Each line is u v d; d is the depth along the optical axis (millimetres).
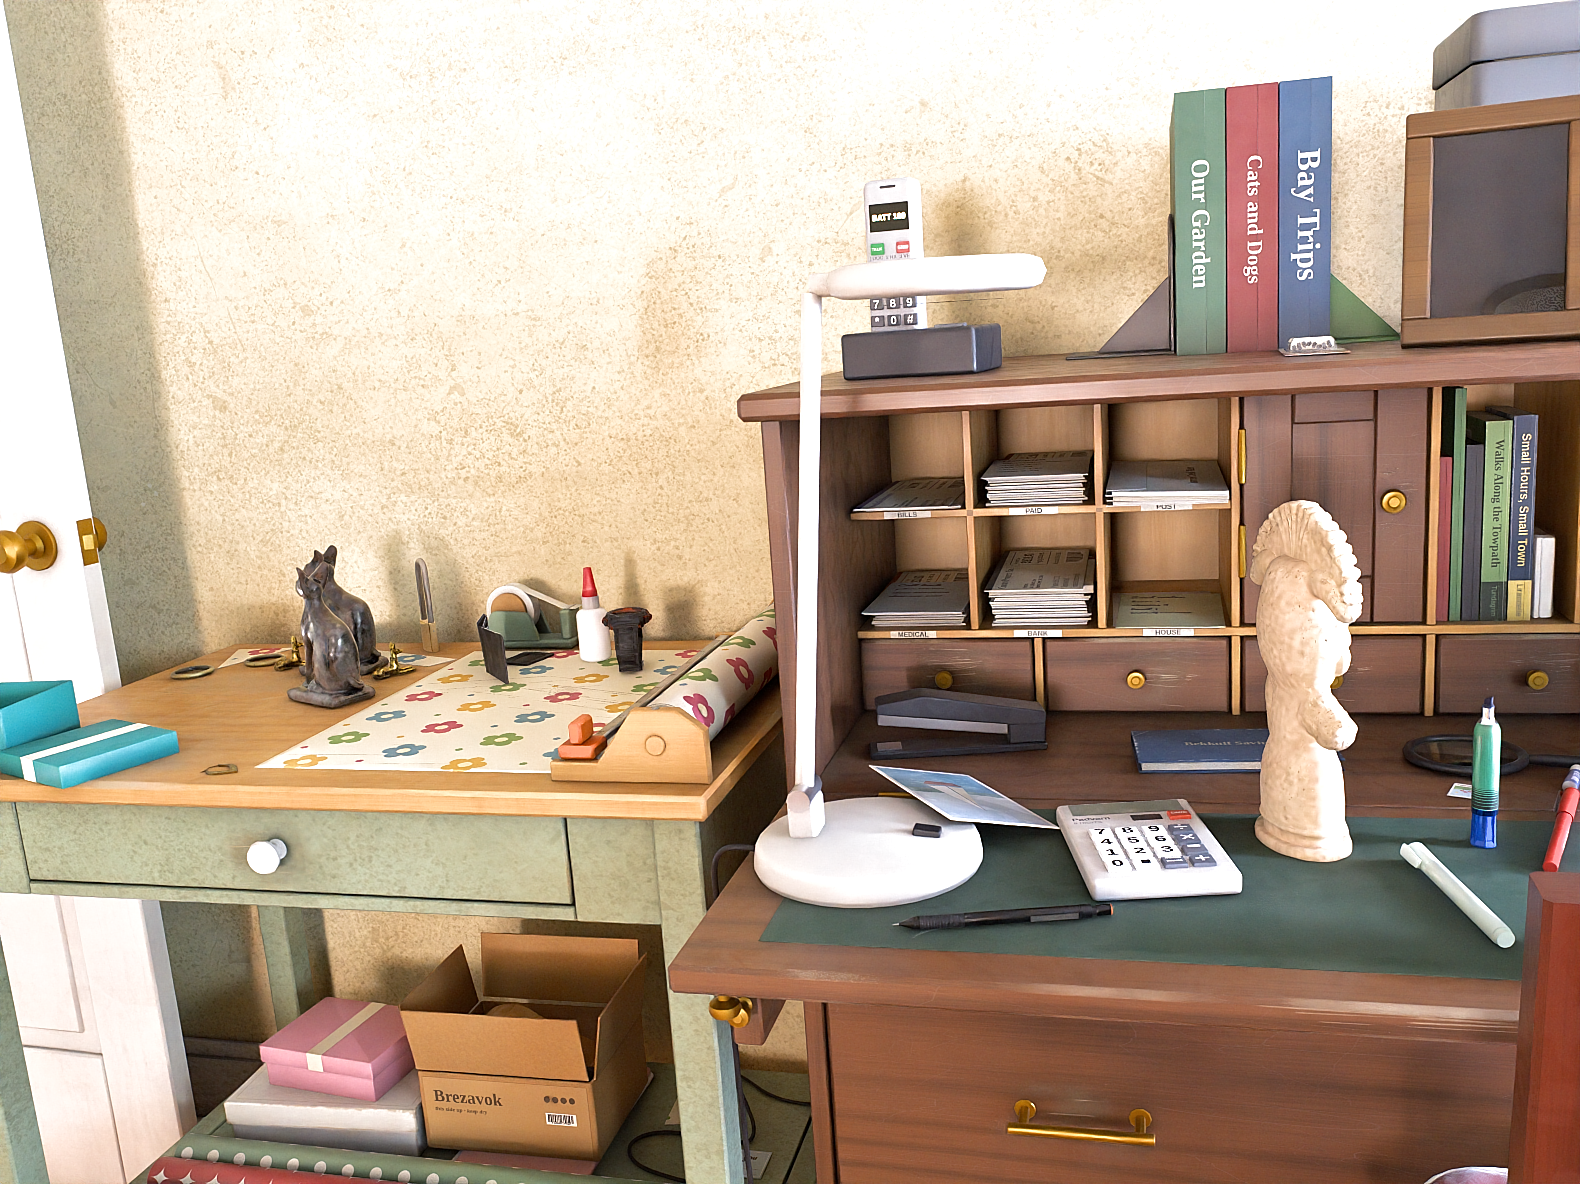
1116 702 1303
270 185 1713
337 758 1273
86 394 1847
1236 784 1099
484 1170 1504
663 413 1646
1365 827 993
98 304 1813
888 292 843
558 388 1674
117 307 1806
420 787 1173
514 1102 1559
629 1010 1627
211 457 1819
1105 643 1293
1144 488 1241
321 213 1704
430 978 1645
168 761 1303
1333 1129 1095
